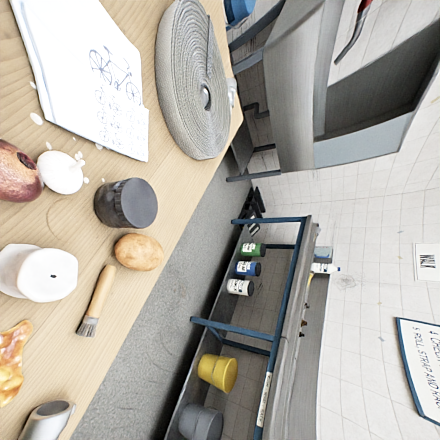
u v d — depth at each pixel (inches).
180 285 77.99
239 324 95.96
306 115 70.71
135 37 19.77
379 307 80.04
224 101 27.97
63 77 14.85
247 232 104.29
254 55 65.39
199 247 86.11
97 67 16.90
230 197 104.22
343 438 66.80
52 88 14.30
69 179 14.05
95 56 16.80
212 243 93.69
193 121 23.28
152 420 70.64
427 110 84.17
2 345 13.36
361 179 102.26
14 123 13.55
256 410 76.30
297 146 78.16
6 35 13.94
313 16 59.56
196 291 86.12
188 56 22.13
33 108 14.18
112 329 19.00
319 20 59.60
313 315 85.55
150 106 21.03
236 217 110.51
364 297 83.30
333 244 100.30
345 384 71.76
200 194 28.25
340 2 73.02
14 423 14.57
